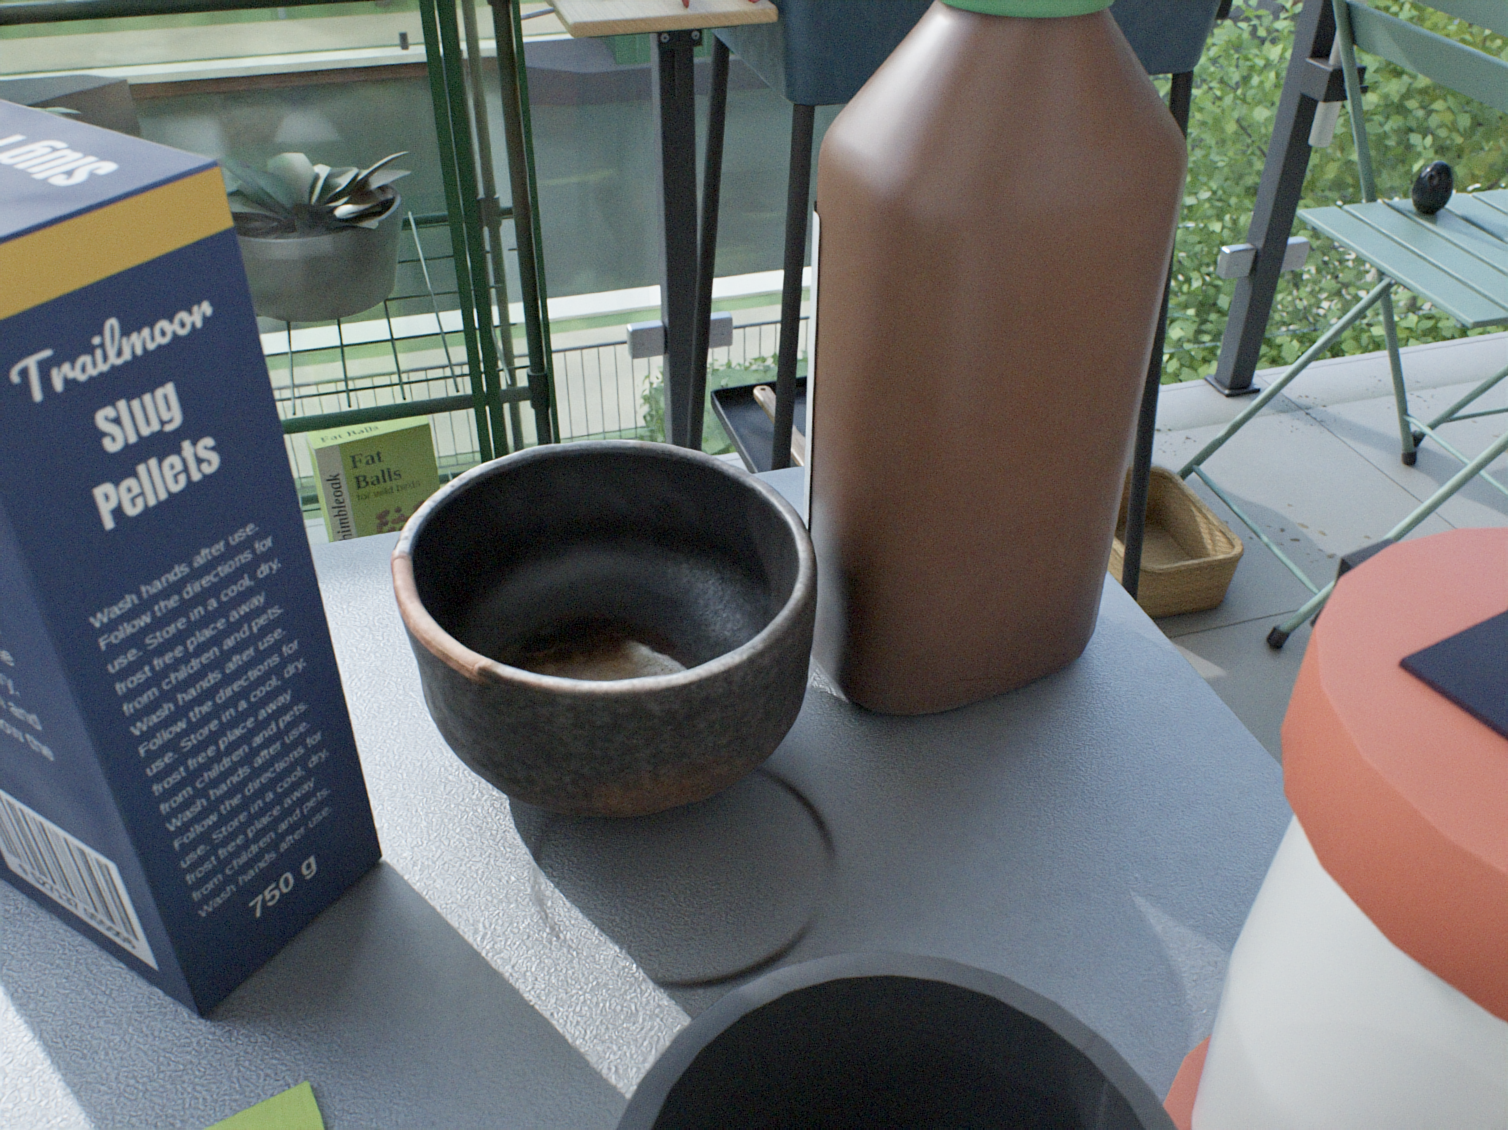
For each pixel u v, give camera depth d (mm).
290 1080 303
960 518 357
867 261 322
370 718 401
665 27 1169
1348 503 2039
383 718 401
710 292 1666
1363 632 202
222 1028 314
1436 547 220
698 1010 319
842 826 366
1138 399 370
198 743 285
